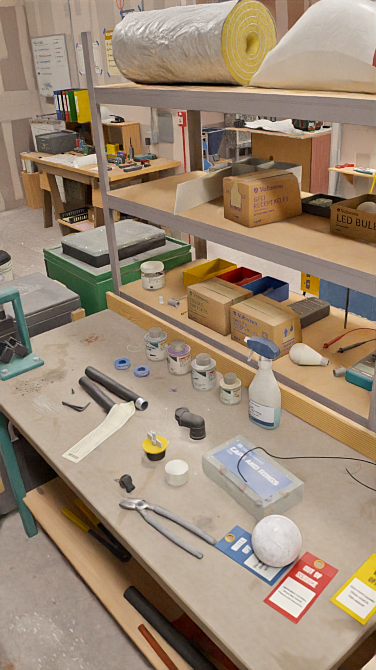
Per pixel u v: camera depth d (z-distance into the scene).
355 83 1.159
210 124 8.394
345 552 1.100
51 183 5.643
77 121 5.697
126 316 2.074
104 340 1.946
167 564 1.101
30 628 1.892
